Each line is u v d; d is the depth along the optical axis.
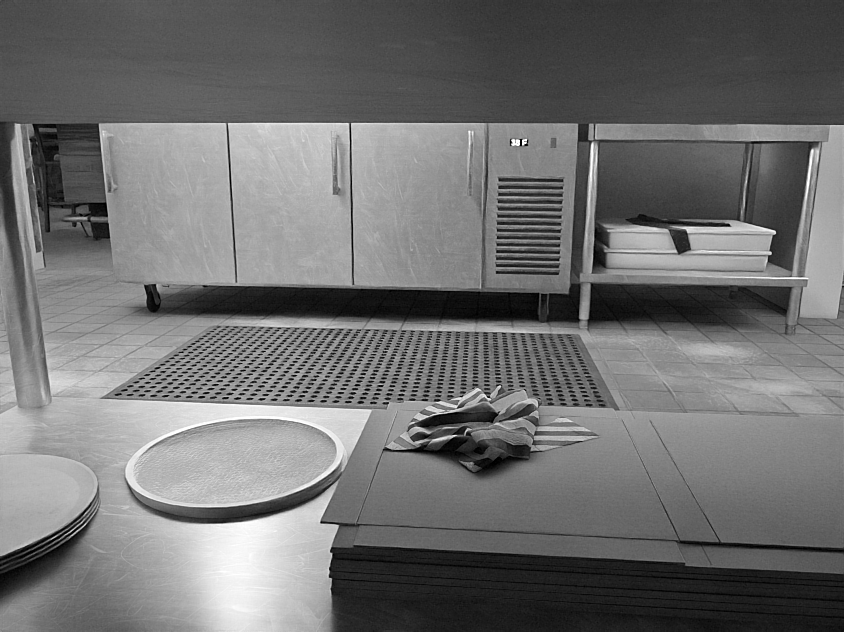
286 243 2.794
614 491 0.870
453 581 0.749
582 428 1.061
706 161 3.591
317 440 1.183
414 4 0.226
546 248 2.729
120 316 3.003
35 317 1.298
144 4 0.227
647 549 0.743
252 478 1.015
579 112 0.849
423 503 0.838
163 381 2.141
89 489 0.952
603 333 2.764
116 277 2.896
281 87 0.530
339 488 0.875
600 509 0.826
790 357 2.452
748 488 0.878
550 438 1.024
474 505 0.834
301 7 0.231
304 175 2.722
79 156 5.356
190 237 2.825
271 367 2.282
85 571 0.810
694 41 0.297
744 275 2.732
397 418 1.104
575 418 1.108
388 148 2.667
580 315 2.811
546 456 0.969
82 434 1.201
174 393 2.035
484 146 2.681
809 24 0.254
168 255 2.852
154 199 2.801
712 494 0.863
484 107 0.763
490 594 0.751
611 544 0.752
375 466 0.936
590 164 2.664
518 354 2.442
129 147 2.759
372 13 0.241
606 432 1.053
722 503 0.841
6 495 0.943
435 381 2.155
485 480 0.898
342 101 0.680
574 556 0.730
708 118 0.970
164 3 0.225
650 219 3.053
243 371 2.239
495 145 2.657
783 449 0.994
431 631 0.713
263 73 0.433
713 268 2.825
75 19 0.253
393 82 0.487
